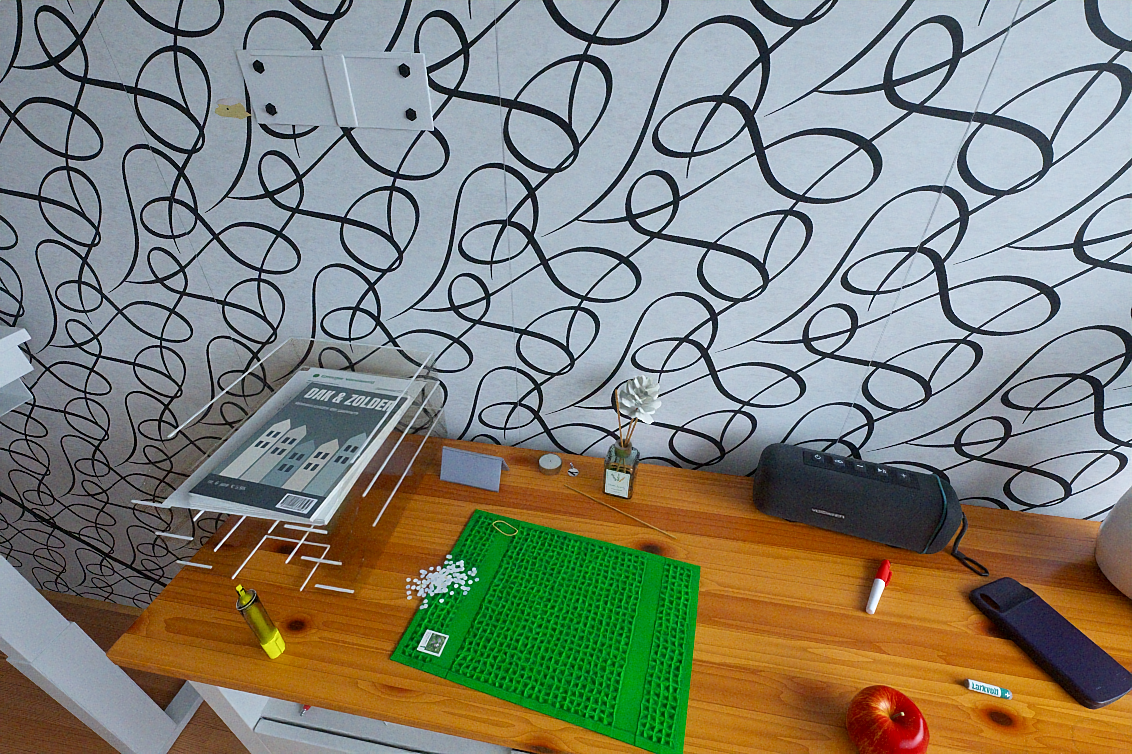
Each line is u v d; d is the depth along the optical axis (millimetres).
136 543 1422
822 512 734
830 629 642
